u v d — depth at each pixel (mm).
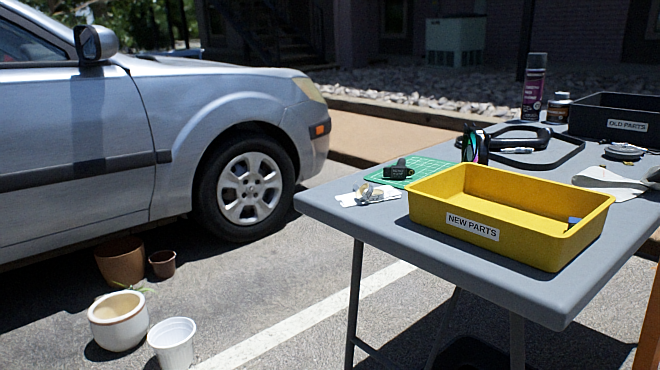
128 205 1906
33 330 1761
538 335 1613
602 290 1852
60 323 1795
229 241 2406
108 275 1977
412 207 837
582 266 683
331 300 1865
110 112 1780
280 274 2072
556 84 5305
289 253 2255
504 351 1406
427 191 882
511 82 5617
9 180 1584
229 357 1573
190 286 2009
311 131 2502
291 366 1520
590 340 1578
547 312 606
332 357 1552
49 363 1582
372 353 1117
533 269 681
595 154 1196
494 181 918
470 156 1038
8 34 2683
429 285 1938
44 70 1645
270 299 1890
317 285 1974
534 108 1543
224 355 1584
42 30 1656
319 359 1545
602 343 1561
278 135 2586
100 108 1755
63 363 1579
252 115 2194
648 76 5603
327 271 2080
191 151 2012
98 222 1845
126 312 1733
